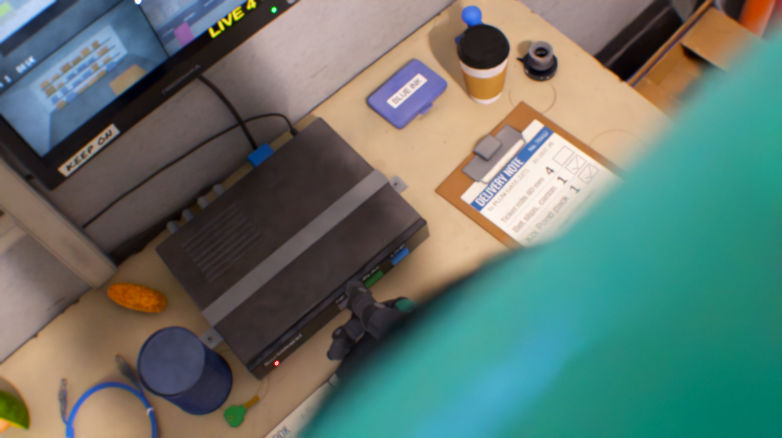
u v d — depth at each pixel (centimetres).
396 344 14.3
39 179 74.2
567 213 7.1
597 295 5.9
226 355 95.7
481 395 5.7
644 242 6.1
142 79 74.9
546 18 140.3
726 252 5.8
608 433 5.3
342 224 96.4
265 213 98.3
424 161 104.1
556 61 107.0
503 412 5.6
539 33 110.9
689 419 5.3
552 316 5.9
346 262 94.1
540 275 6.4
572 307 5.9
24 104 66.8
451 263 97.4
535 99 106.2
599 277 6.0
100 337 98.8
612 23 161.6
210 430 91.9
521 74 108.2
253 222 98.0
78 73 68.8
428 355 6.4
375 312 81.1
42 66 65.5
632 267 6.0
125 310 100.0
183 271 96.2
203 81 90.0
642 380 5.4
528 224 98.0
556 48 109.5
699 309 5.6
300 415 90.5
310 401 91.0
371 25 107.2
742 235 5.8
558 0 138.7
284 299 93.0
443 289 14.4
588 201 6.9
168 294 100.2
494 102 106.8
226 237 97.5
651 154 6.9
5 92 64.4
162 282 101.1
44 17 62.2
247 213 98.7
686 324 5.6
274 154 101.9
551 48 104.8
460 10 114.4
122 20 68.3
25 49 63.0
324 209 97.6
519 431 5.4
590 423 5.4
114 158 90.6
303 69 103.8
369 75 111.2
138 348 97.5
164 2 70.3
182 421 92.7
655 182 6.5
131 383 95.6
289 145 102.2
